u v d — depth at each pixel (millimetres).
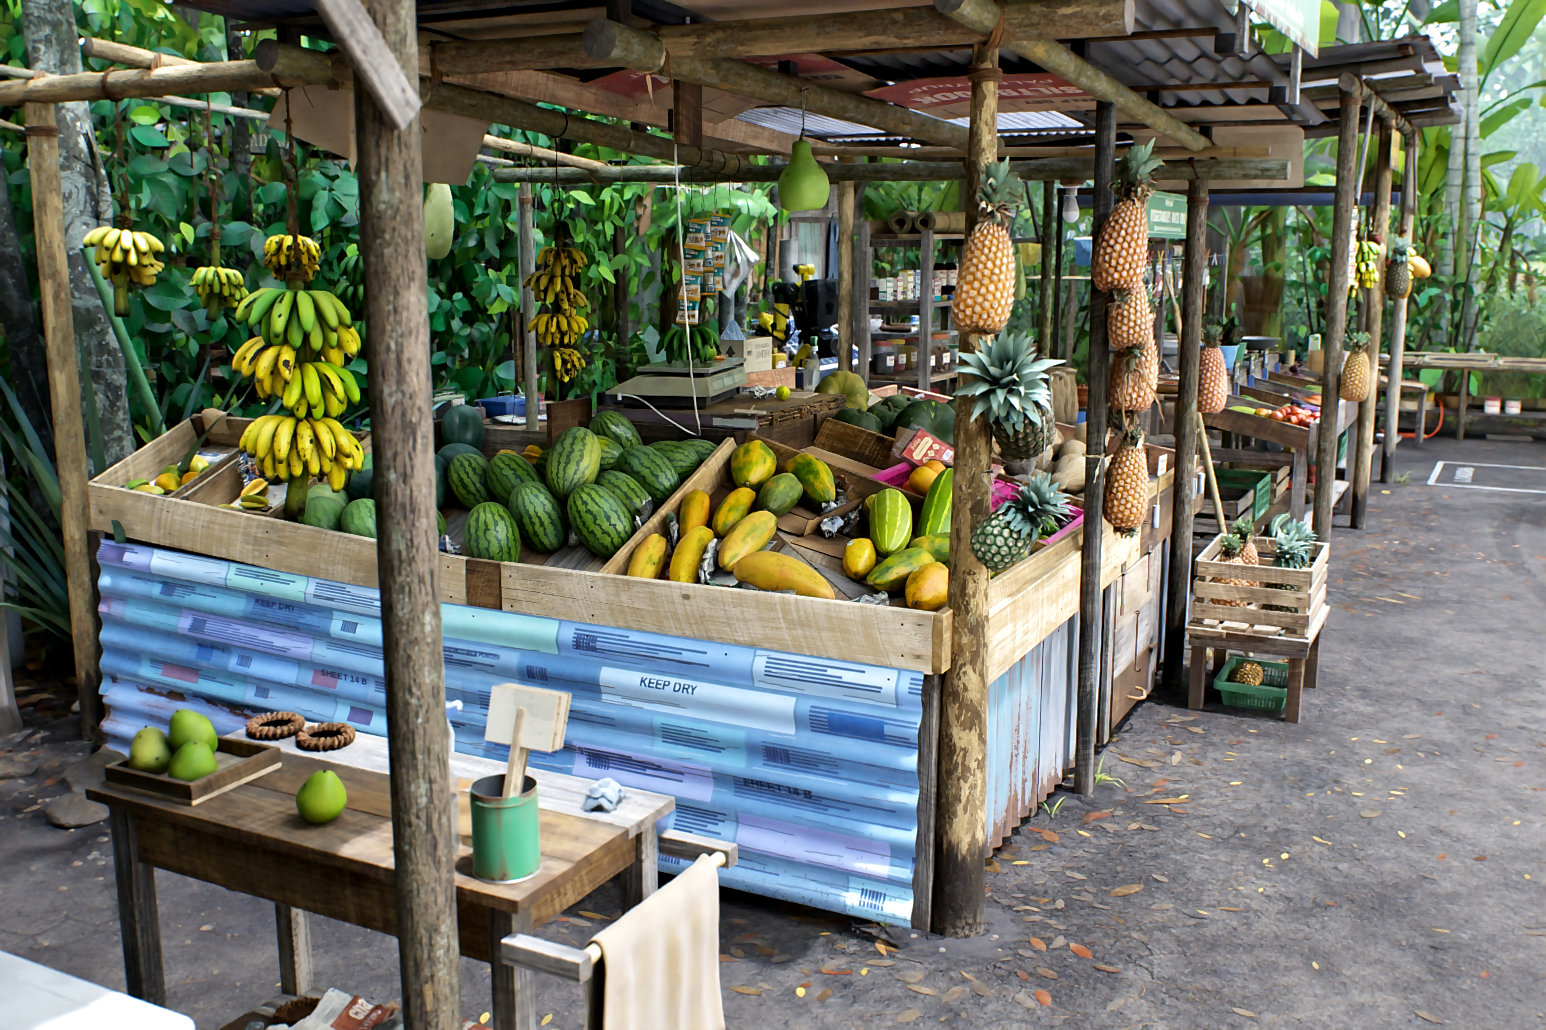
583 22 3509
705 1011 2293
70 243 5232
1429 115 8635
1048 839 4027
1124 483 4133
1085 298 19743
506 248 8108
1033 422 3155
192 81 4036
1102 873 3816
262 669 4299
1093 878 3787
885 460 4809
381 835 2233
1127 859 3901
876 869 3413
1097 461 4115
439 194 5172
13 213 5613
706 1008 2299
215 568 4365
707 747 3610
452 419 4829
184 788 2342
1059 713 4260
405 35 1771
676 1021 2205
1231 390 7534
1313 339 9148
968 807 3397
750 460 4163
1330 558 7516
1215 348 5192
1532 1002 3159
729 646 3558
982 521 3252
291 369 3945
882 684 3367
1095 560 4175
